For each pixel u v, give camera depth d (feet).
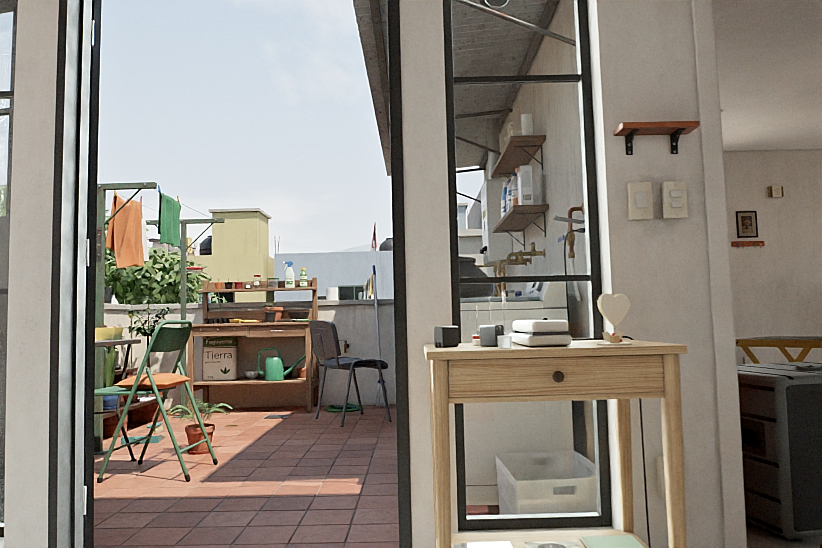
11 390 6.480
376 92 13.131
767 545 7.015
